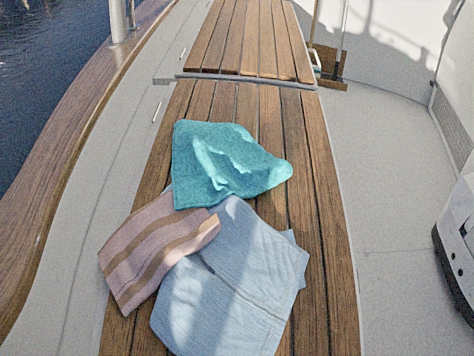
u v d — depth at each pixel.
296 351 0.393
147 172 0.600
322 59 1.843
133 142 0.702
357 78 1.914
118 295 0.414
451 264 0.854
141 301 0.415
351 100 1.748
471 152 1.192
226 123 0.679
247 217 0.516
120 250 0.461
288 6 1.422
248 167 0.594
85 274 0.463
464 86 1.259
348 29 1.680
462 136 1.296
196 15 1.315
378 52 1.743
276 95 0.815
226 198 0.538
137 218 0.502
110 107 0.612
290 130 0.718
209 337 0.397
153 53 0.882
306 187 0.603
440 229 0.959
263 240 0.510
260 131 0.707
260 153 0.638
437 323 0.805
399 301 0.904
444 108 1.558
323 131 0.728
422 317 0.837
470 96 1.203
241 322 0.416
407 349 0.764
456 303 0.804
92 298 0.436
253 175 0.576
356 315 0.428
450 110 1.458
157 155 0.633
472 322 0.732
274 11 1.330
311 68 0.983
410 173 1.364
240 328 0.410
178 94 0.791
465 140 1.259
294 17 1.300
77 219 0.481
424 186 1.310
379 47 1.715
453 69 1.376
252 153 0.642
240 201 0.520
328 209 0.569
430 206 1.219
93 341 0.372
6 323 0.230
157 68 0.946
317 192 0.597
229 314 0.424
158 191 0.570
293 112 0.768
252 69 0.904
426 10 1.382
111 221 0.548
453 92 1.398
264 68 0.914
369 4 1.518
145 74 0.833
